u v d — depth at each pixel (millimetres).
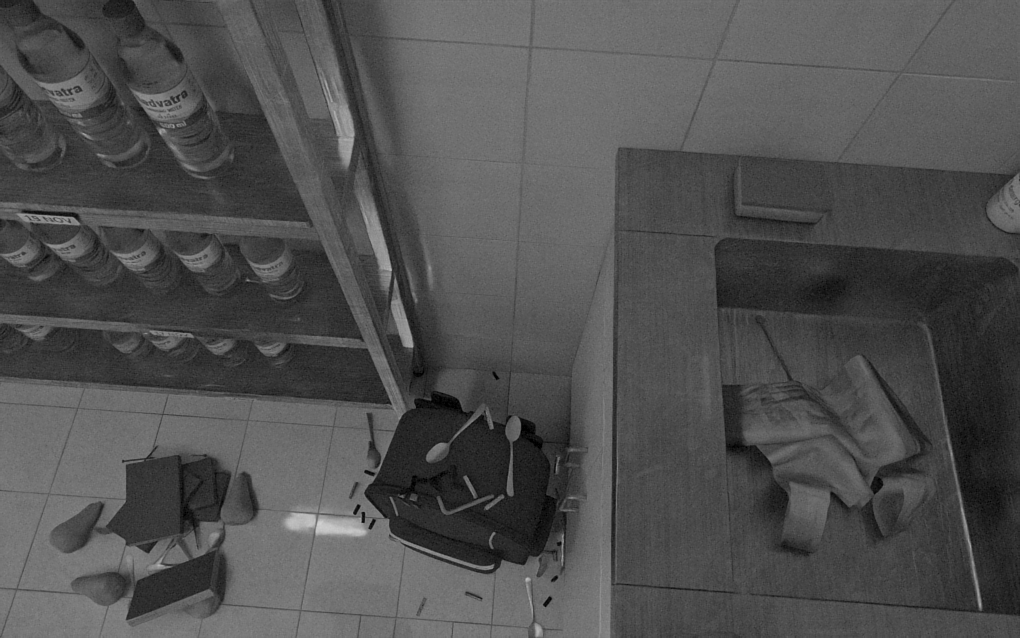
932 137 854
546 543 1556
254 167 861
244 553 1536
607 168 955
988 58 738
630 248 847
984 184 896
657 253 845
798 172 856
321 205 774
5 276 1185
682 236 856
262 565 1526
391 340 1530
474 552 1268
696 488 731
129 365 1496
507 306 1378
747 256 892
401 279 1281
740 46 747
